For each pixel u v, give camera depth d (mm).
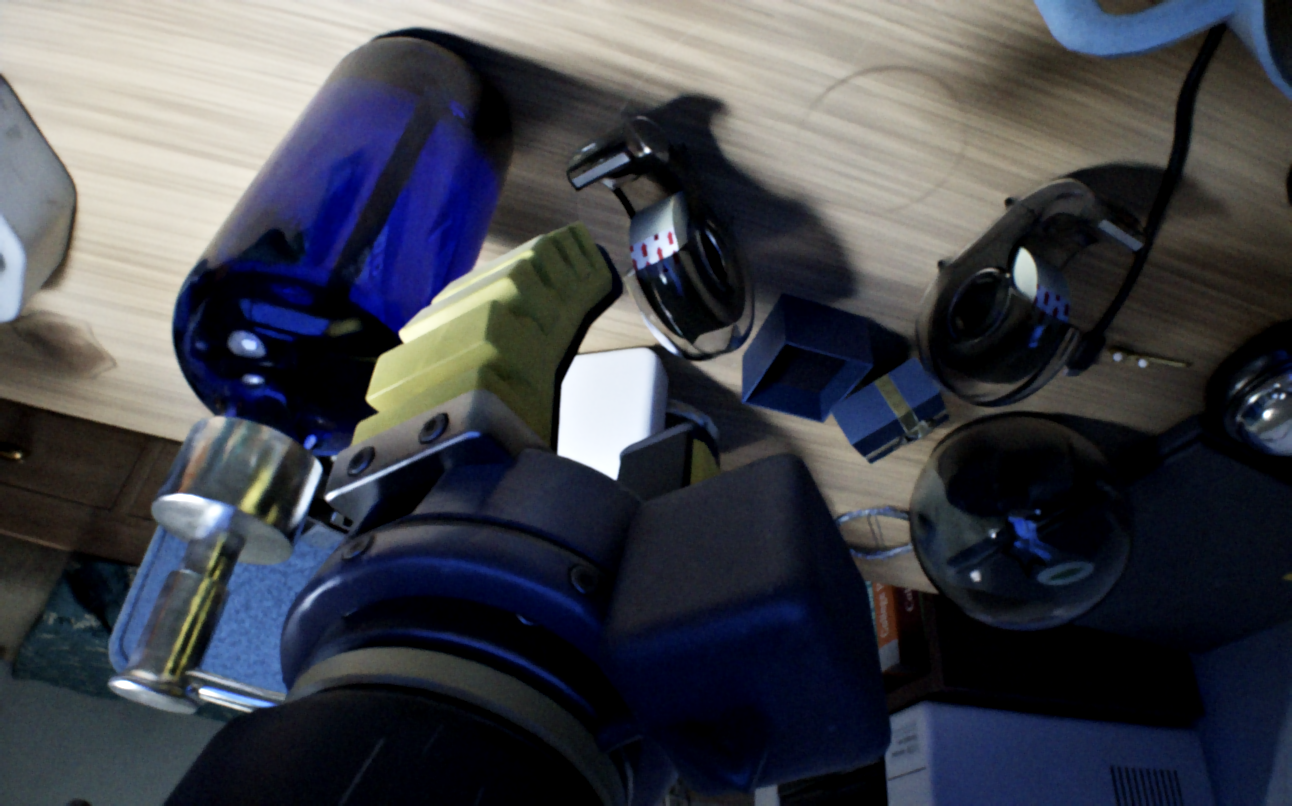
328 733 55
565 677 71
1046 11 182
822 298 346
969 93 259
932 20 239
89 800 2109
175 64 271
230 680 149
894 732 645
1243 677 646
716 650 62
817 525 71
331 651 73
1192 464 390
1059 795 591
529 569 73
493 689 66
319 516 377
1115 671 658
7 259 300
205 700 149
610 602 71
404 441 90
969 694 619
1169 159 268
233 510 160
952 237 311
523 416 98
